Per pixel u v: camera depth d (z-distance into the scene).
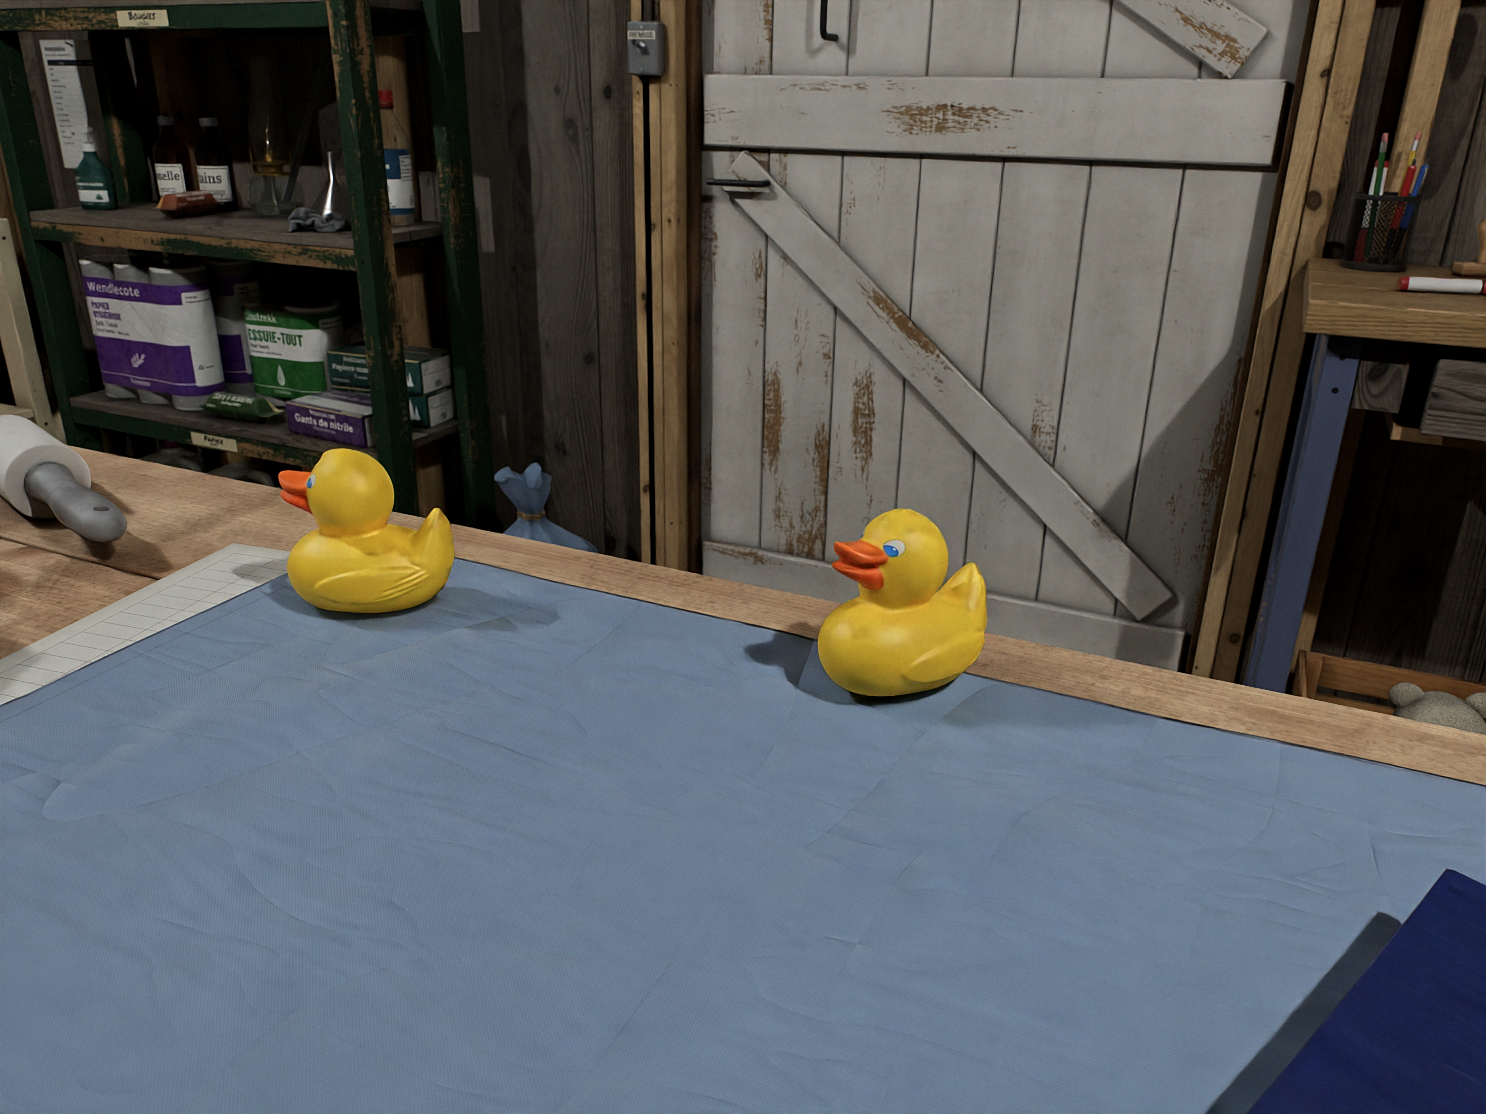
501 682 0.556
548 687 0.552
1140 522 1.965
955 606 0.550
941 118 1.861
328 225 2.082
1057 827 0.440
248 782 0.470
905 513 0.526
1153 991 0.370
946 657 0.528
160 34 2.402
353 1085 0.331
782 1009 0.360
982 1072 0.338
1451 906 0.366
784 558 2.279
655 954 0.383
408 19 2.130
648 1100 0.327
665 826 0.449
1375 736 0.523
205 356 2.388
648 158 2.043
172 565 0.689
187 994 0.363
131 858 0.422
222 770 0.479
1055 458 1.994
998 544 2.092
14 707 0.526
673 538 2.299
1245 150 1.689
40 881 0.410
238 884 0.411
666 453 2.237
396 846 0.435
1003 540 2.085
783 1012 0.359
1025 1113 0.325
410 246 2.308
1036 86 1.783
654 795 0.469
